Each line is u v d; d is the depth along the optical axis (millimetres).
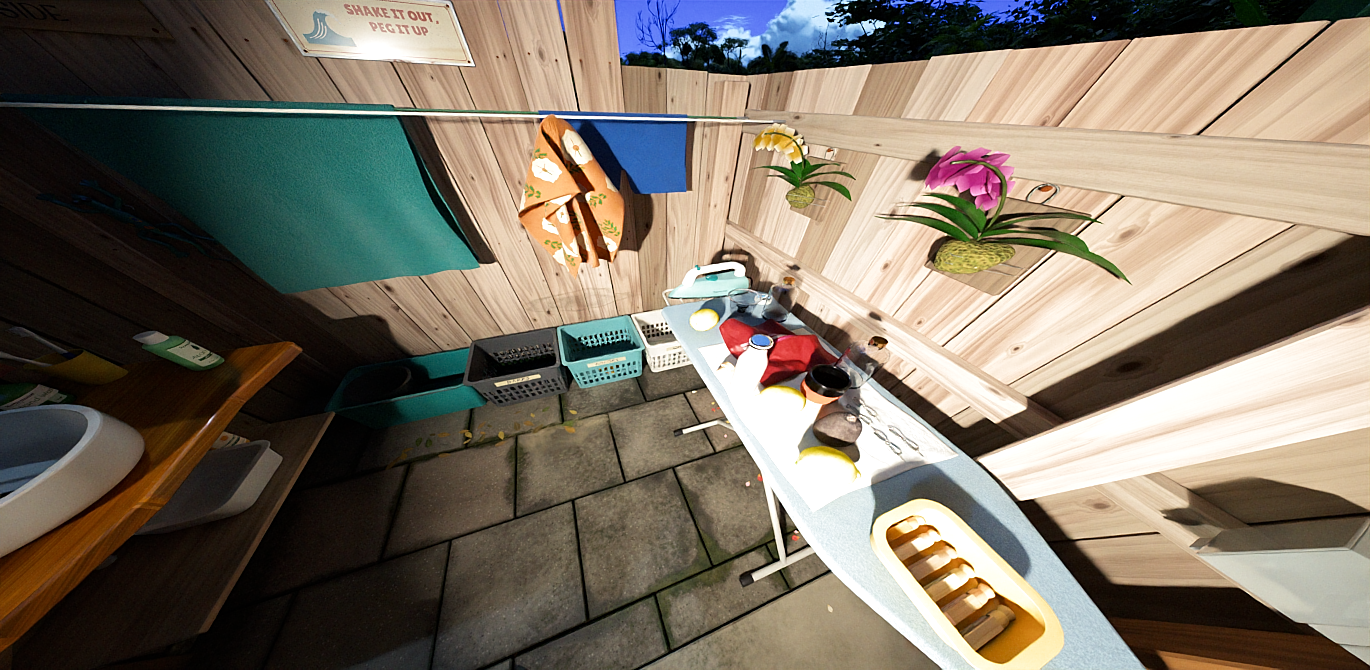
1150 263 426
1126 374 473
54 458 567
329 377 1437
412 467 1262
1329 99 305
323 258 953
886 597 408
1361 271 313
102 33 623
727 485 1244
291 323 1194
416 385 1455
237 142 717
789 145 784
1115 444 418
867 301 869
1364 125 295
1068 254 494
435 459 1293
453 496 1176
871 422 632
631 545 1065
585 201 906
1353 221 294
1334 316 330
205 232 912
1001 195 485
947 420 752
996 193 480
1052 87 462
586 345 1791
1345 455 345
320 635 867
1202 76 359
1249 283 367
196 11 645
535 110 948
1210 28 15150
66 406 557
